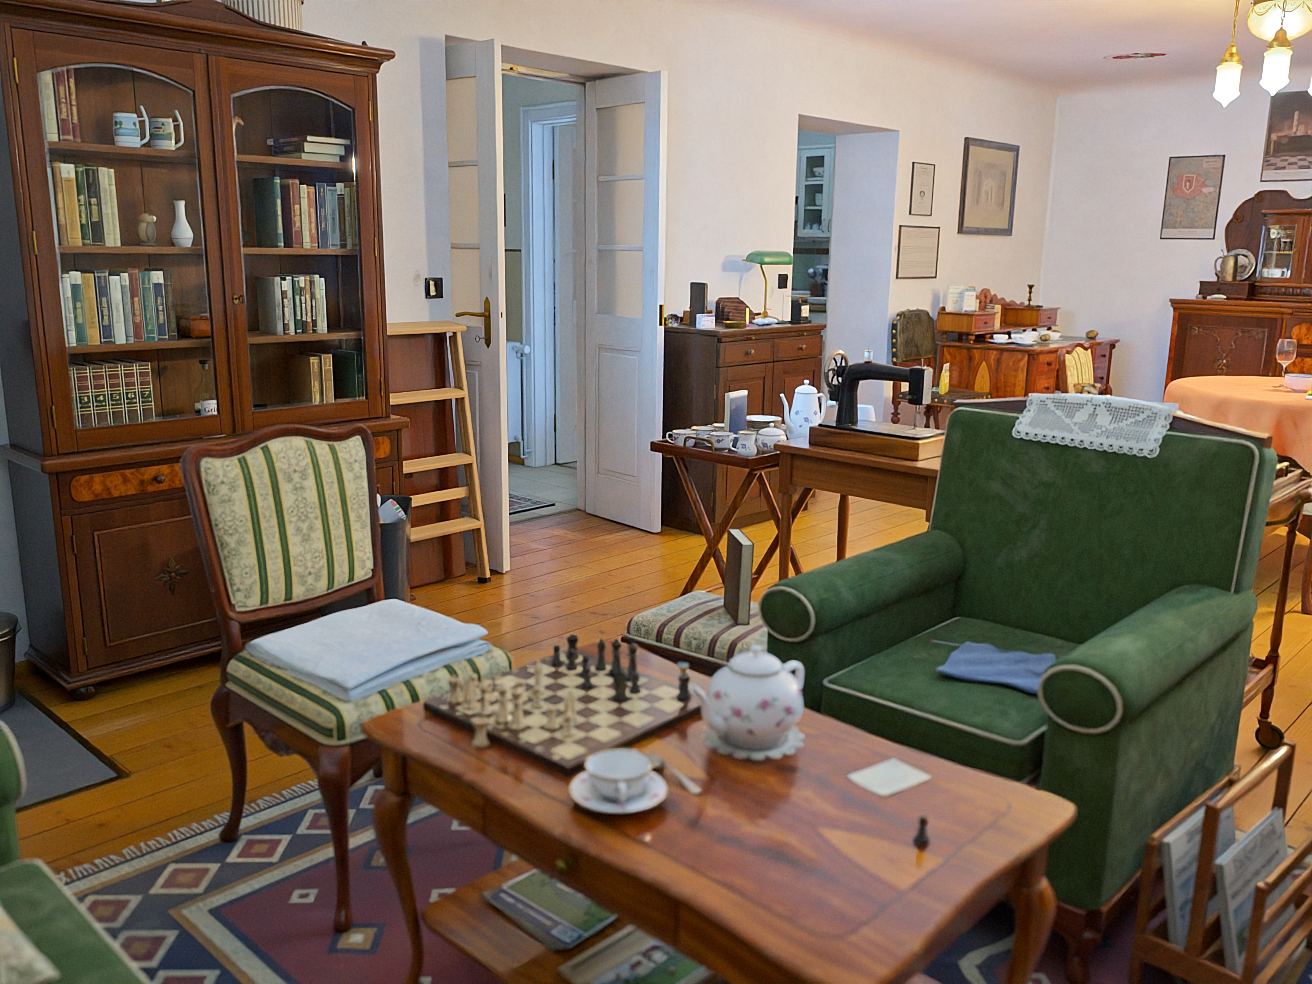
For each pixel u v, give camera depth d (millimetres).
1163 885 2320
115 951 1384
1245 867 1955
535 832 1597
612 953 1800
